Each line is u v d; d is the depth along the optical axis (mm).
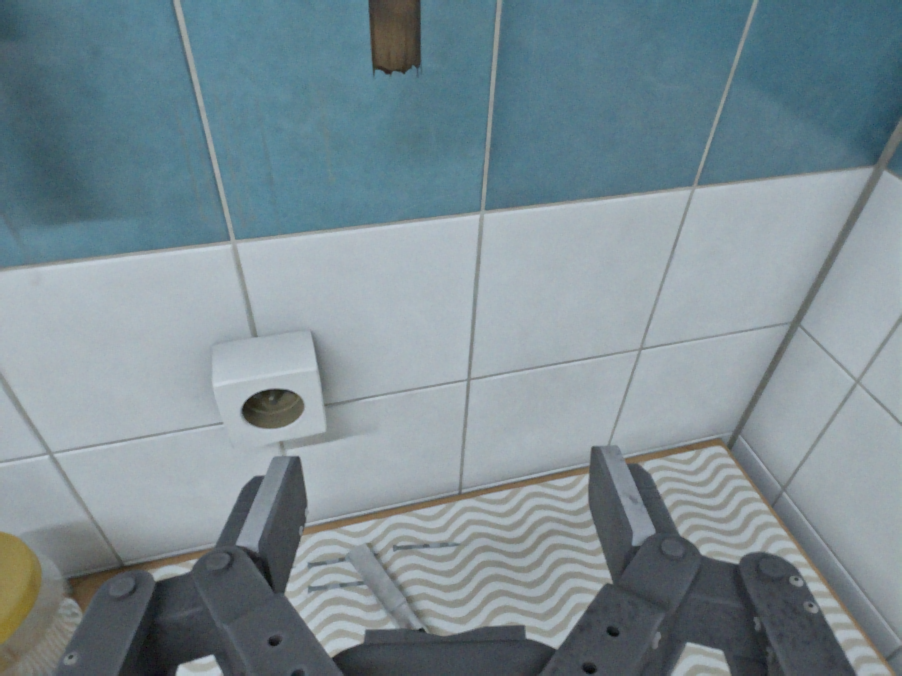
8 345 364
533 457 589
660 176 408
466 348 467
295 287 390
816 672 107
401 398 485
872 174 459
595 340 500
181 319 384
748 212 450
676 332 520
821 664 109
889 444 483
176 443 453
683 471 621
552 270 437
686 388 579
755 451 634
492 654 114
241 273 375
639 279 466
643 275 465
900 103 420
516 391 516
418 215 379
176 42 284
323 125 327
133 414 424
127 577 132
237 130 317
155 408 426
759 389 616
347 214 366
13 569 378
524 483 606
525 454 582
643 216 426
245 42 292
